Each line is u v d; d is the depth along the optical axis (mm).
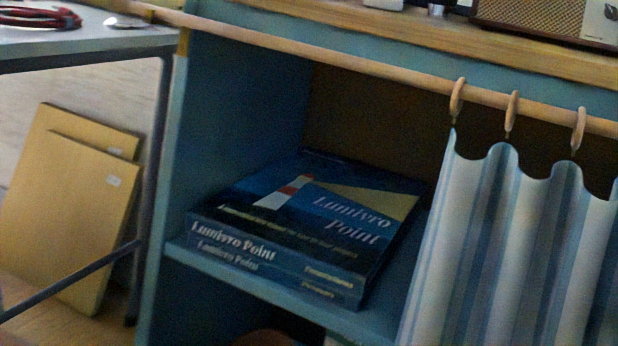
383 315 525
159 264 578
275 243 540
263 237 547
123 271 1015
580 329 344
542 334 399
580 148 716
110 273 1027
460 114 772
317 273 525
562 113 382
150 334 588
